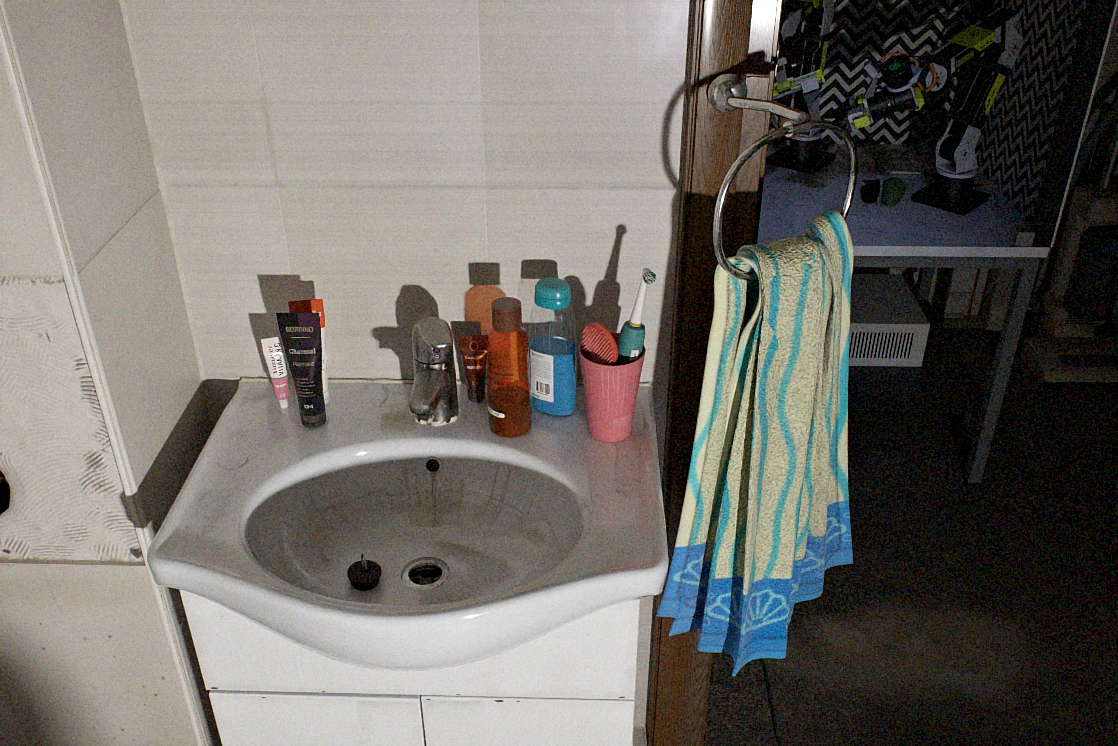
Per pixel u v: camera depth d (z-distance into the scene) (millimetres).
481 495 1389
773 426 1295
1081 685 2167
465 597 1297
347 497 1379
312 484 1353
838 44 2800
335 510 1371
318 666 1272
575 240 1380
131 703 1497
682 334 1431
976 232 2421
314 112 1300
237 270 1421
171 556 1188
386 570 1342
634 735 1869
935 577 2447
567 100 1281
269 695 1300
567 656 1248
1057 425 2977
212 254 1410
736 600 1421
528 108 1288
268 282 1429
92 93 1168
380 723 1320
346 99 1290
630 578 1152
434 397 1300
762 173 1355
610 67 1258
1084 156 2924
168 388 1393
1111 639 2276
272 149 1328
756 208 1381
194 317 1463
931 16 2754
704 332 1430
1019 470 2798
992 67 2408
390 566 1349
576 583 1139
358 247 1397
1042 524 2607
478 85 1275
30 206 1088
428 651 1120
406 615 1098
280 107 1298
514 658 1253
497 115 1294
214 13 1239
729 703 2135
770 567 1392
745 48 1230
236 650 1262
